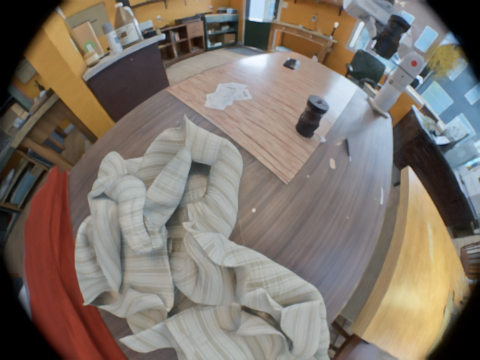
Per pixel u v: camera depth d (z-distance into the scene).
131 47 0.424
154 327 0.086
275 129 0.296
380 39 0.100
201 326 0.107
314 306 0.133
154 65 0.659
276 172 0.253
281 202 0.233
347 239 0.207
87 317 0.086
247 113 0.313
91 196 0.127
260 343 0.117
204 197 0.195
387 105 0.382
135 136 0.279
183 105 0.325
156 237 0.128
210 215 0.170
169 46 1.731
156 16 1.139
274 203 0.232
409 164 0.831
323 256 0.196
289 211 0.227
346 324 0.564
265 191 0.239
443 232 0.171
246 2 1.507
